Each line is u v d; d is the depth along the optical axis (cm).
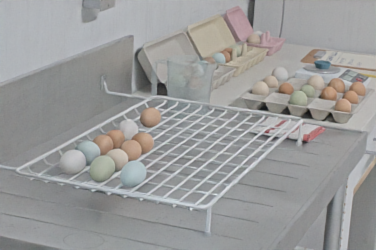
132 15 251.1
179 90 243.0
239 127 232.2
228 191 188.9
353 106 247.0
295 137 223.2
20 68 201.7
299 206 183.2
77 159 178.3
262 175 199.2
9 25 195.1
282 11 326.6
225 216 175.9
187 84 252.8
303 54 319.4
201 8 299.0
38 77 205.4
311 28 334.7
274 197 187.1
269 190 190.8
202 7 299.7
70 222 169.0
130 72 250.4
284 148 217.3
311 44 336.0
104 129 224.1
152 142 193.9
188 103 250.8
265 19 339.7
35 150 206.3
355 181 253.4
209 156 209.3
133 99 251.5
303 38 336.5
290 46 331.0
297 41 337.5
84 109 228.4
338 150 219.0
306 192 190.9
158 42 263.9
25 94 201.3
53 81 212.0
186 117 220.7
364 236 344.9
